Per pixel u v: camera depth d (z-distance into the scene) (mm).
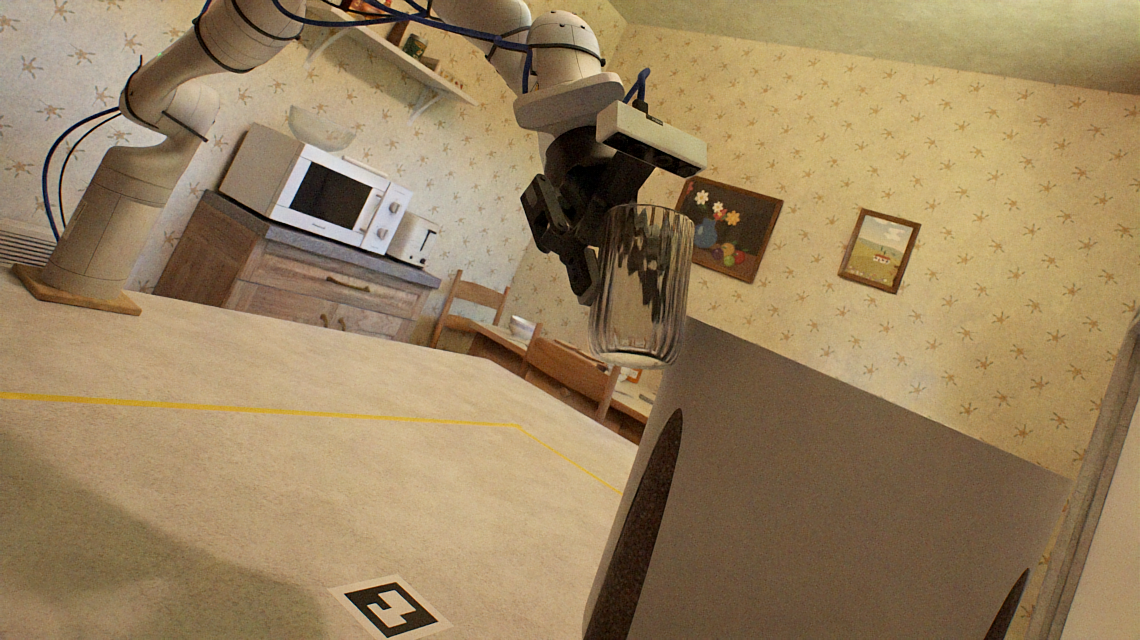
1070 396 2282
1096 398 2247
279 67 2348
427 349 1577
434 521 716
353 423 900
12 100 1815
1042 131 2583
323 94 2501
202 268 2117
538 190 488
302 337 1215
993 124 2677
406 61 2528
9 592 394
